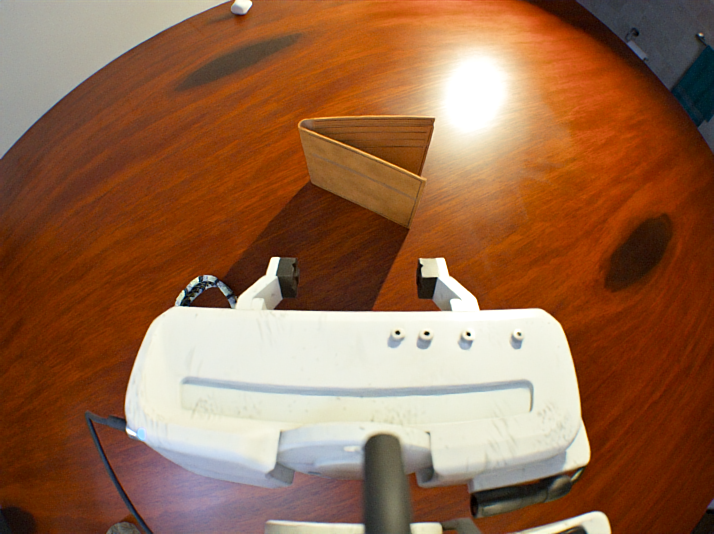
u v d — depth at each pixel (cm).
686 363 27.4
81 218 34.3
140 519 10.6
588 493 24.1
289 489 25.8
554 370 12.1
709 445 22.9
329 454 10.3
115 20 37.7
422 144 29.4
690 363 27.4
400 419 11.4
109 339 29.8
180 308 14.9
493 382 12.1
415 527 7.7
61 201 35.4
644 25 71.5
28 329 29.8
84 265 32.4
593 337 29.3
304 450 10.1
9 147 41.0
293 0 47.1
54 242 33.5
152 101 39.9
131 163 36.5
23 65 29.5
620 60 45.1
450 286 17.0
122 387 28.3
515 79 40.0
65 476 24.2
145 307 30.8
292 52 41.5
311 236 32.8
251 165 35.5
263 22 44.8
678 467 23.0
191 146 36.7
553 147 36.3
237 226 33.3
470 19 45.0
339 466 10.7
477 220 33.2
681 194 35.1
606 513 22.9
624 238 32.6
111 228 33.7
